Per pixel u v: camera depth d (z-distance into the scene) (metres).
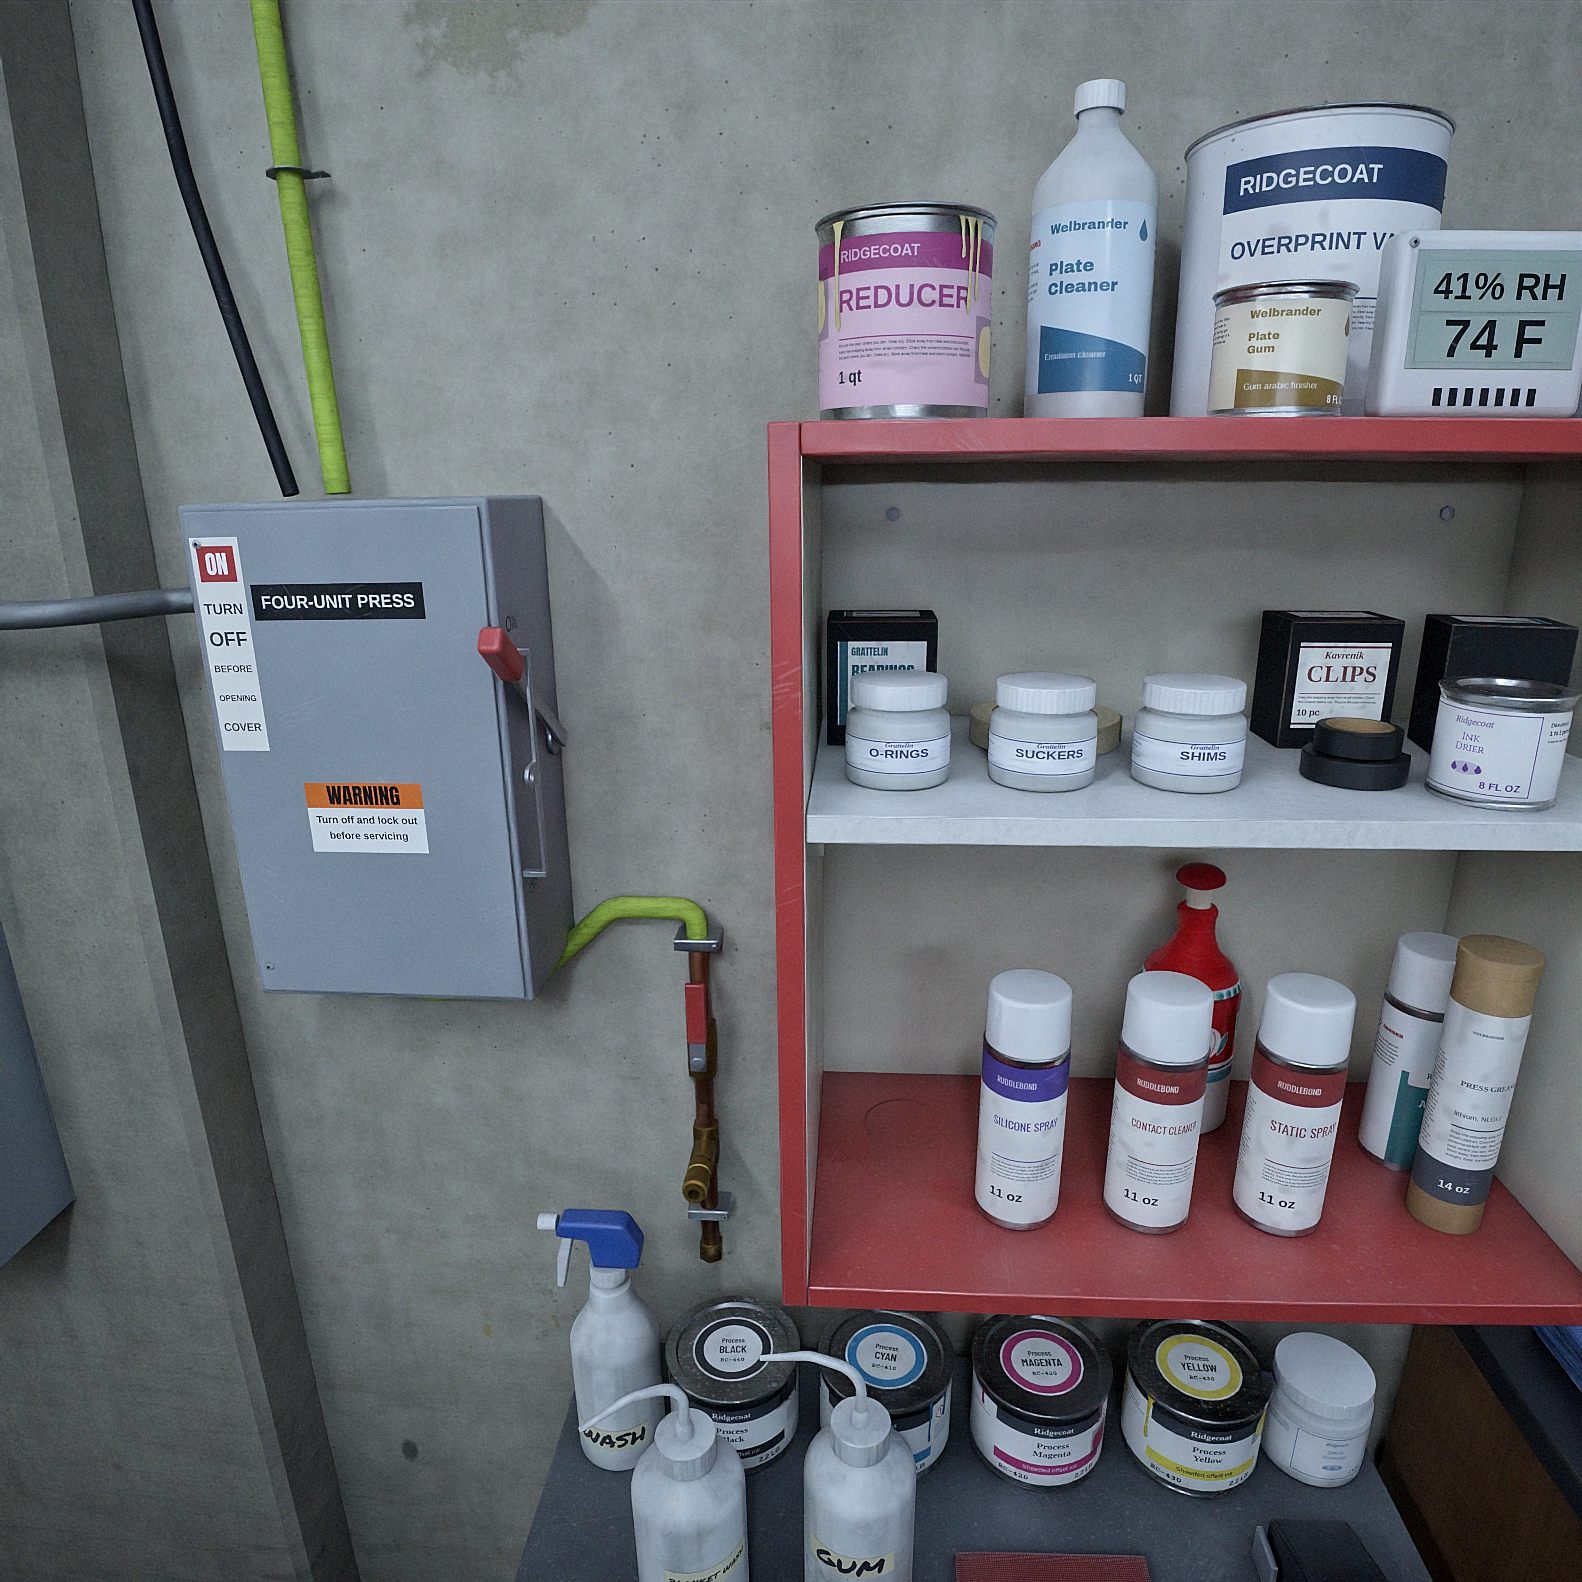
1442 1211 0.779
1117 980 0.972
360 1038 1.064
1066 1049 0.766
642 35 0.778
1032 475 0.845
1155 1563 0.867
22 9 0.750
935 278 0.588
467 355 0.858
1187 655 0.879
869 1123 0.938
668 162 0.804
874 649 0.786
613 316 0.841
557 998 1.032
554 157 0.808
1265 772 0.723
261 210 0.835
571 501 0.887
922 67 0.771
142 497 0.909
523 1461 1.227
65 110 0.800
